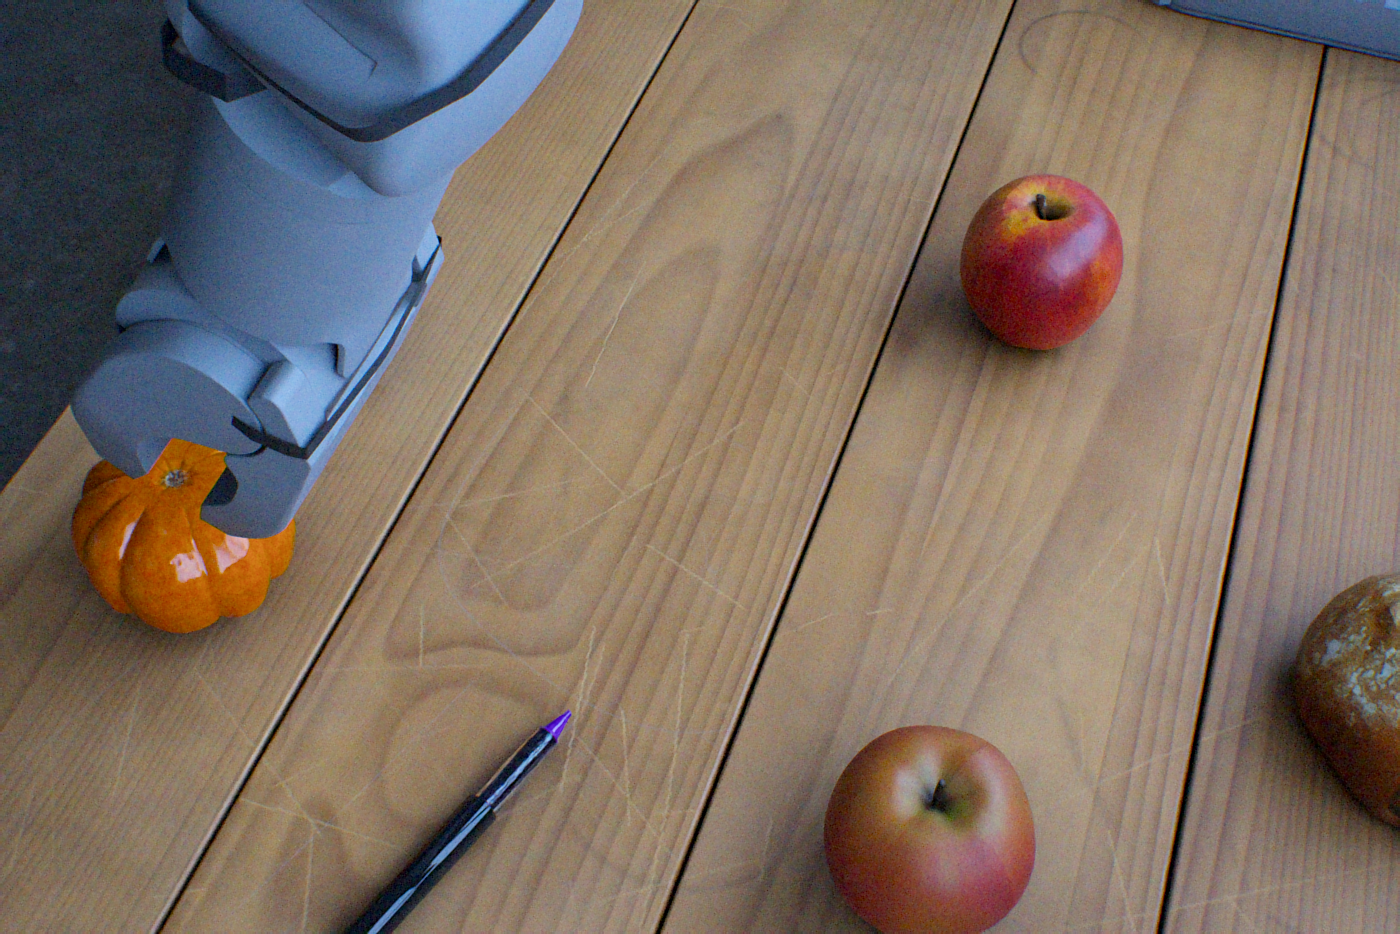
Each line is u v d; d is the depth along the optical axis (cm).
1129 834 61.9
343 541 70.4
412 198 41.7
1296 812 62.4
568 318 78.5
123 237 200.7
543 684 66.0
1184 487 72.0
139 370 48.7
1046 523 70.8
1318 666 62.4
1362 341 77.3
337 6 34.9
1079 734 64.5
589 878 60.9
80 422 54.0
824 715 65.1
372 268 44.3
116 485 64.7
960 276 80.1
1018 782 57.0
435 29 34.0
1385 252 81.0
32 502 71.8
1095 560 69.6
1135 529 70.6
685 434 74.0
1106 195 83.6
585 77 89.6
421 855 60.1
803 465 72.9
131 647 67.2
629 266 80.6
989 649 66.9
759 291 79.5
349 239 42.3
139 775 63.6
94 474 65.9
